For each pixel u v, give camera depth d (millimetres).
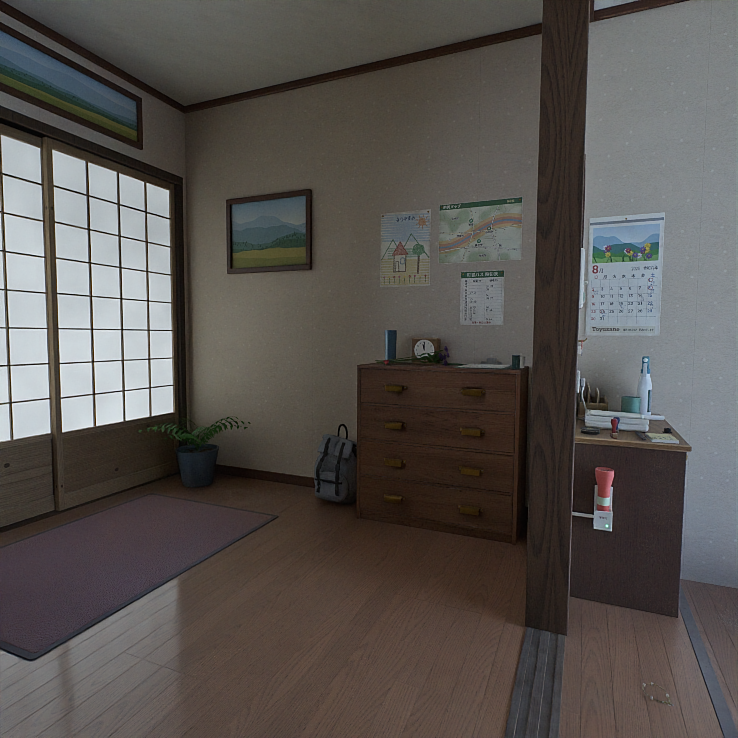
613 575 1619
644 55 2092
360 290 2678
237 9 2151
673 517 1541
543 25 1383
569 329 1403
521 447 2164
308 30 2296
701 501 2104
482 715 1150
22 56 2191
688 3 2020
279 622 1517
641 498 1574
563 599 1452
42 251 2383
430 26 2260
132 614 1555
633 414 1727
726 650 1658
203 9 2152
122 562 1898
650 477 1560
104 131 2556
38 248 2365
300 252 2801
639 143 2118
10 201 2244
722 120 1998
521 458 2179
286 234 2830
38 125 2267
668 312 2112
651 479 1559
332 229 2723
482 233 2400
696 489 2109
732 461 2052
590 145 2193
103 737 1080
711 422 2073
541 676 1278
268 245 2883
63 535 2149
